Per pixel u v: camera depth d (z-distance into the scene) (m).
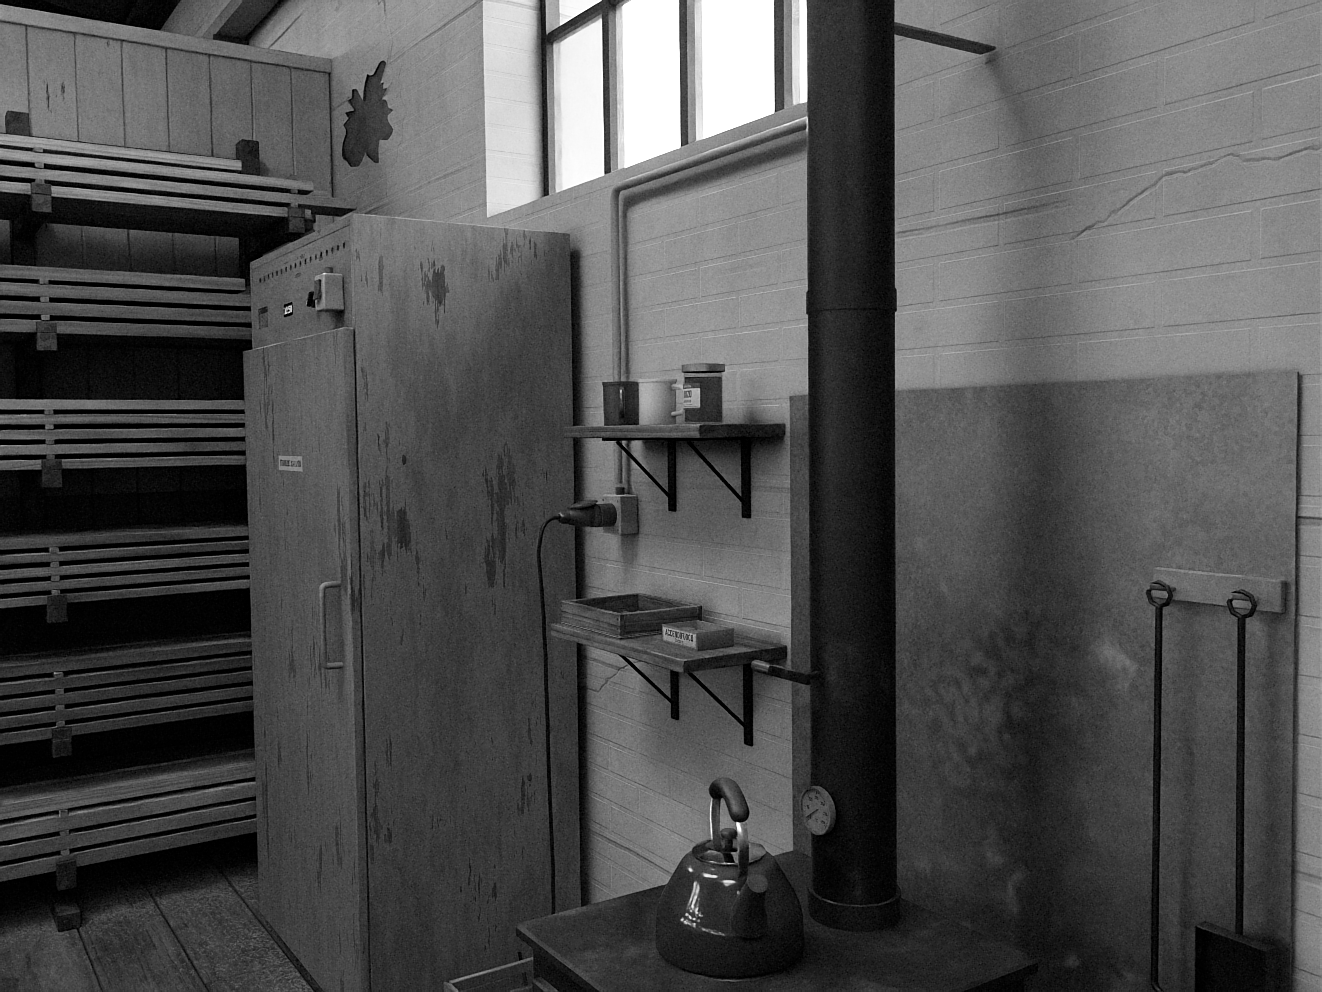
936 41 1.724
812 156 1.614
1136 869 1.618
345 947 2.666
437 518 2.653
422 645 2.644
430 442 2.638
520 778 2.790
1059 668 1.711
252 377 3.148
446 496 2.663
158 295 3.460
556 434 2.811
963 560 1.855
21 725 3.304
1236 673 1.487
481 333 2.696
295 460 2.849
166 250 4.024
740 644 2.252
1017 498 1.763
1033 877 1.765
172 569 3.582
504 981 2.480
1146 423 1.579
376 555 2.578
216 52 4.080
